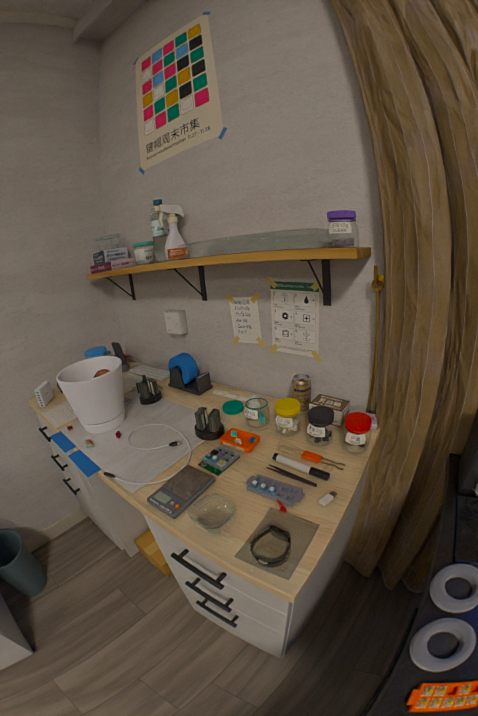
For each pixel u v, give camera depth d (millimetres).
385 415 672
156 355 1271
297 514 464
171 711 357
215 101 701
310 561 364
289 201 701
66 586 833
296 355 842
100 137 1075
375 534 743
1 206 820
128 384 1095
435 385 530
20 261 941
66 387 692
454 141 354
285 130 627
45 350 1085
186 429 770
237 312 923
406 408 598
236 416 816
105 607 770
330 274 704
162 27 663
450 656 128
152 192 983
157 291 1132
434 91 331
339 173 596
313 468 553
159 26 666
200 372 1124
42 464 1084
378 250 609
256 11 477
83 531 1164
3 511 898
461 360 490
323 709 328
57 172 978
